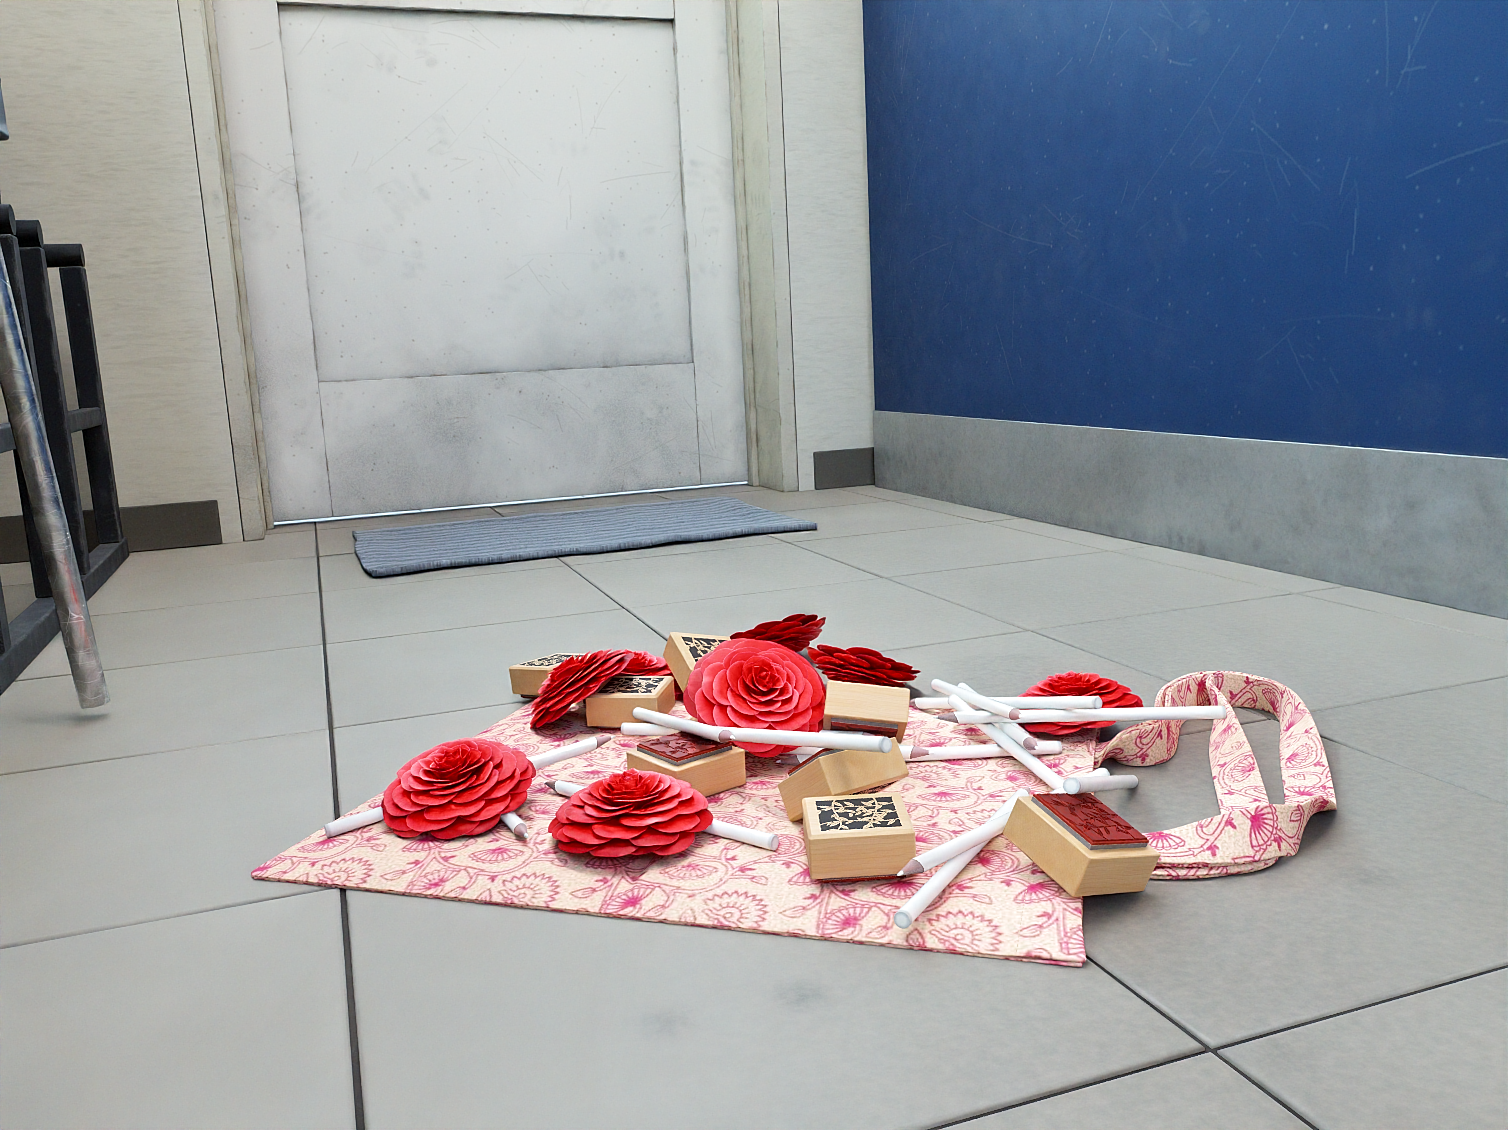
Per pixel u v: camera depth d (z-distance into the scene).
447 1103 0.453
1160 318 1.478
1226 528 1.402
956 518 1.835
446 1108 0.450
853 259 2.236
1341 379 1.229
